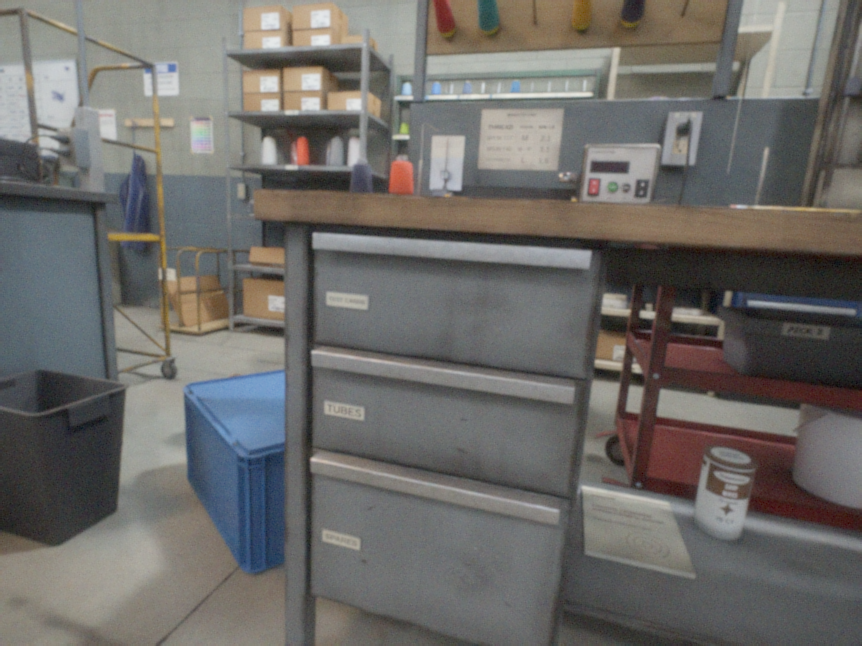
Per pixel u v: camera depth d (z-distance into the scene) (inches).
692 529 44.44
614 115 45.79
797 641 32.27
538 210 23.67
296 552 33.69
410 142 51.84
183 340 131.30
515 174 49.31
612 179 39.56
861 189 34.83
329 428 31.13
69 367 60.23
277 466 45.18
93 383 53.43
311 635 35.95
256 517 44.78
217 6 147.29
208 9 148.32
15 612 39.65
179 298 135.97
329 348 30.02
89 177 60.65
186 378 100.25
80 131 58.45
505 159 49.31
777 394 47.76
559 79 123.61
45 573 44.11
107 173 170.31
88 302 61.68
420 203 25.31
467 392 27.97
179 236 166.10
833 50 36.02
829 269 42.02
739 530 43.13
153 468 63.64
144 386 94.05
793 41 108.57
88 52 163.78
